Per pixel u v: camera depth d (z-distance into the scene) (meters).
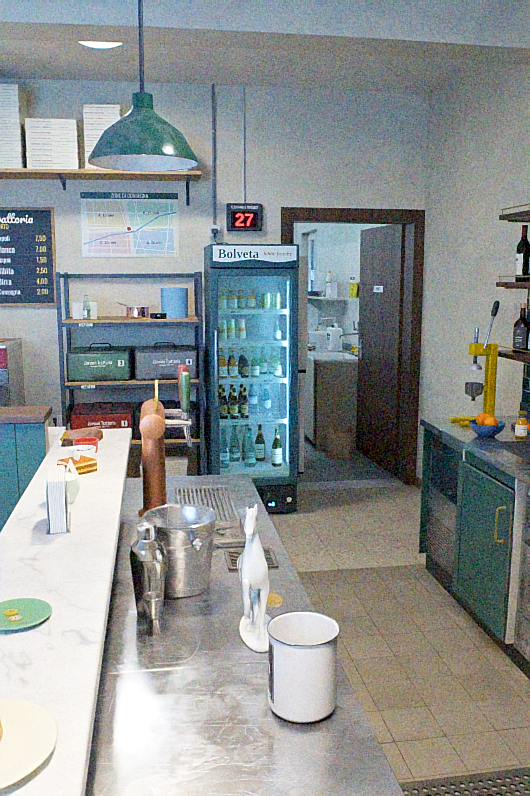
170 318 4.993
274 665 1.272
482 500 3.304
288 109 5.268
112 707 1.319
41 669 1.076
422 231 5.564
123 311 5.337
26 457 3.091
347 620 3.580
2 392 4.697
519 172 4.088
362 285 6.755
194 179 5.151
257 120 5.248
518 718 2.760
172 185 5.237
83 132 5.081
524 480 2.904
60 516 1.649
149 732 1.246
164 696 1.356
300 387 6.121
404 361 5.873
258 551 1.549
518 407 4.187
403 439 5.946
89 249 5.220
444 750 2.574
